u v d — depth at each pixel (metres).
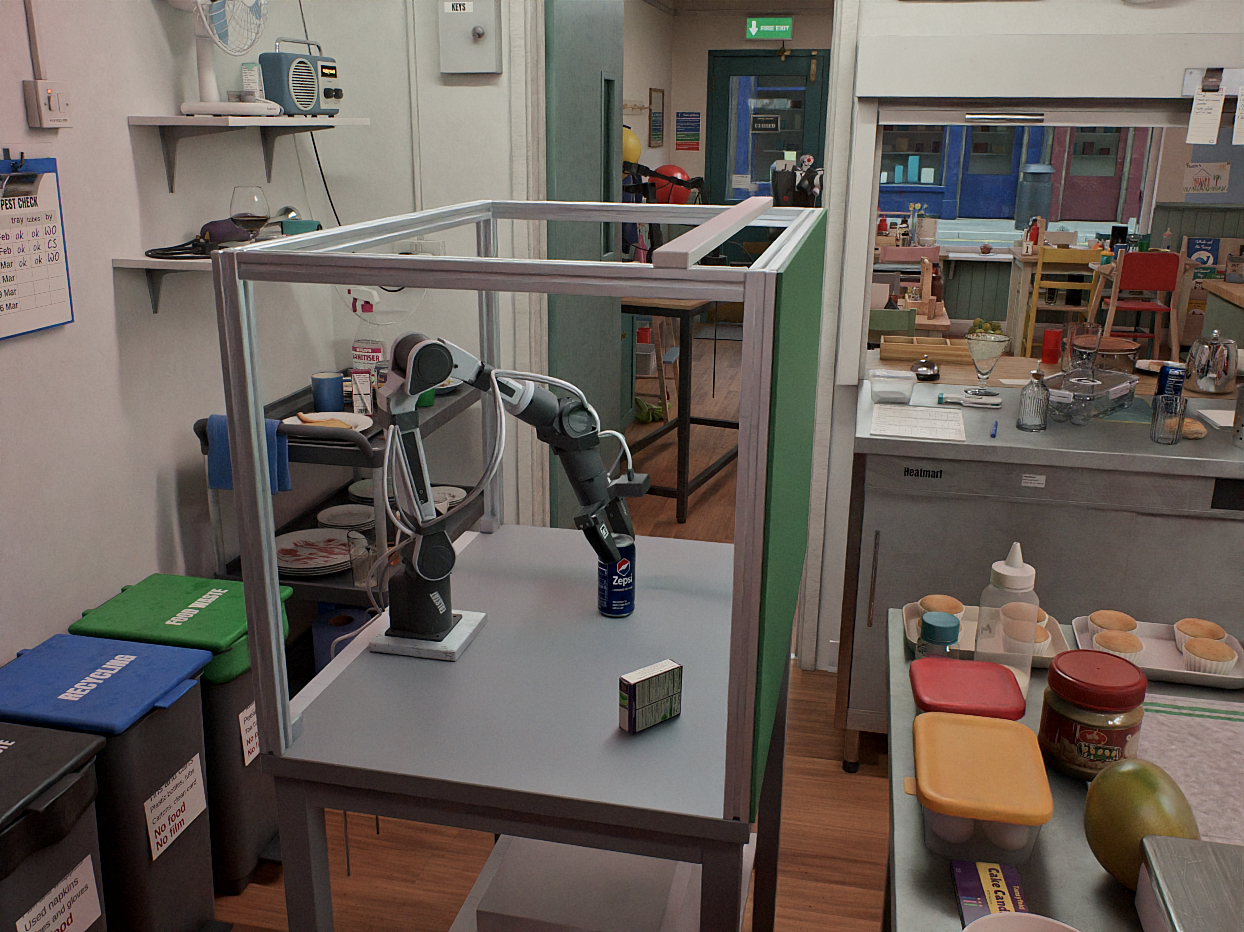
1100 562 2.523
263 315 2.995
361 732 1.414
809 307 1.541
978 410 2.769
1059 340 3.293
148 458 2.549
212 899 2.240
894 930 0.991
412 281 1.144
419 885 2.407
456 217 1.808
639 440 5.268
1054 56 2.611
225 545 2.892
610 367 4.115
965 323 8.669
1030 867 1.069
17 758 1.763
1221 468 2.384
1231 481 2.406
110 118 2.340
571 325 3.585
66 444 2.280
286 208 2.924
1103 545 2.511
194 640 2.169
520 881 1.859
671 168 6.176
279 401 2.938
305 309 3.219
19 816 1.659
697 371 7.367
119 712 1.902
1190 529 2.482
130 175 2.417
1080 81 2.615
